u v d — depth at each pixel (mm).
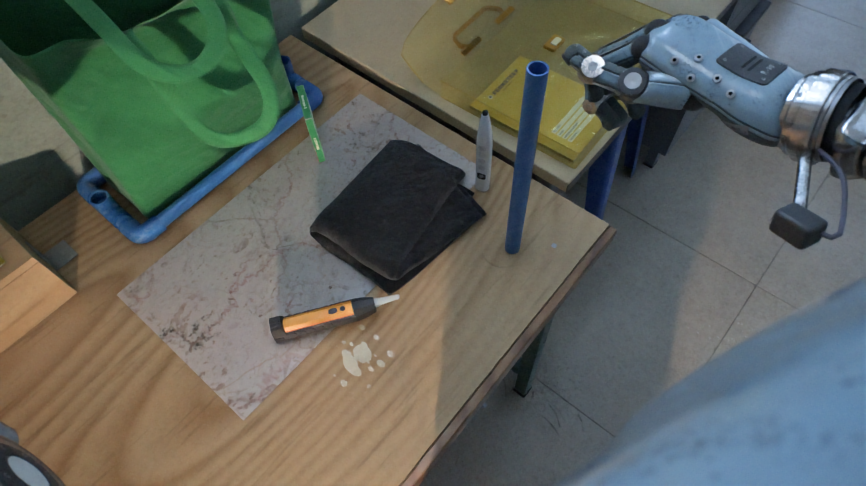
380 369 743
